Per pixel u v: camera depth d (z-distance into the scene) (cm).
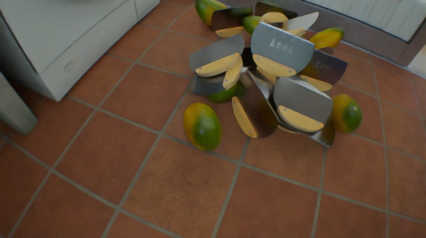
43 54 45.3
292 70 54.5
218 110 58.4
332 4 73.7
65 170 46.3
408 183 47.4
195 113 44.7
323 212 43.7
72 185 44.5
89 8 53.7
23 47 39.5
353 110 44.9
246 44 75.6
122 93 60.3
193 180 47.3
